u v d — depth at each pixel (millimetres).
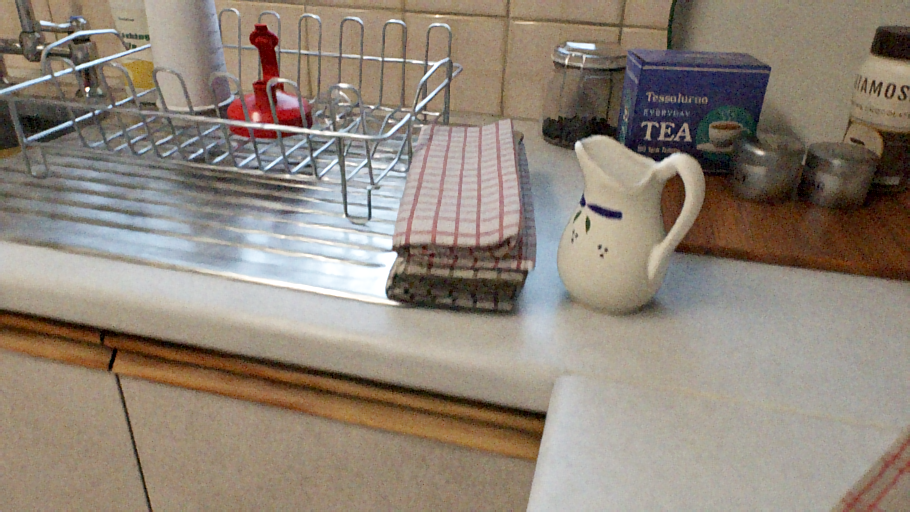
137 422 634
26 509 751
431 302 525
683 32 884
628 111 789
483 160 652
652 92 750
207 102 805
